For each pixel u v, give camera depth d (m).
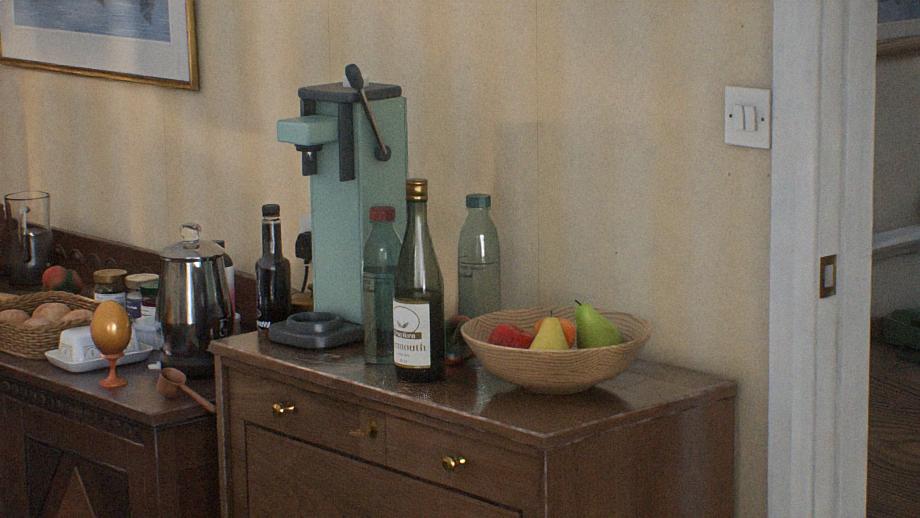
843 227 3.058
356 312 3.452
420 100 3.641
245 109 4.019
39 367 3.754
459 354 3.267
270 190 3.998
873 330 4.674
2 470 3.900
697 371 3.252
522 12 3.423
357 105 3.375
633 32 3.249
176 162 4.216
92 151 4.441
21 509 3.870
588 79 3.335
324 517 3.329
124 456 3.580
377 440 3.202
